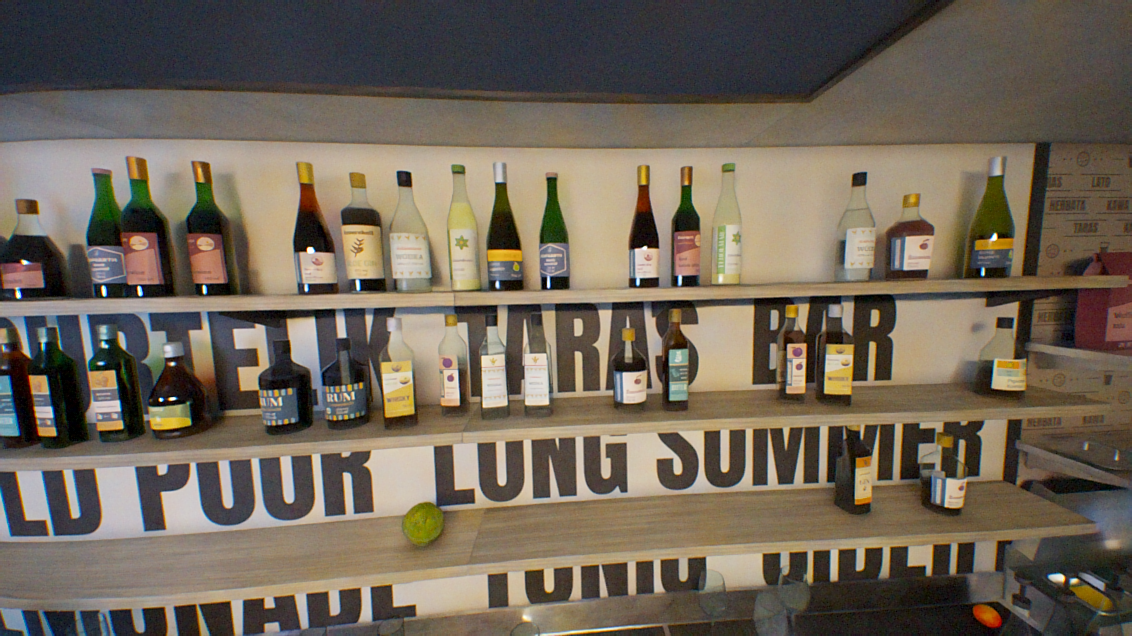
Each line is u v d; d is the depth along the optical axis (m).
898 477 1.318
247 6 0.561
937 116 0.991
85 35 0.610
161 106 0.848
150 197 1.048
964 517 1.145
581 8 0.569
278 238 1.082
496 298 0.911
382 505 1.186
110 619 1.157
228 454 0.901
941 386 1.255
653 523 1.117
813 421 1.011
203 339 1.095
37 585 0.945
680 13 0.585
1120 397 1.351
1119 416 1.359
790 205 1.189
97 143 1.024
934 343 1.276
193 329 1.090
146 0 0.543
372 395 1.148
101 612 1.152
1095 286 1.032
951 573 1.372
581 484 1.232
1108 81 0.823
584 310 1.172
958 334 1.279
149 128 0.965
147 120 0.918
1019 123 1.059
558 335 1.174
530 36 0.629
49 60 0.669
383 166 1.083
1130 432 1.369
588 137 1.037
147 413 1.105
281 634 1.189
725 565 1.302
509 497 1.217
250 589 0.938
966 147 1.214
